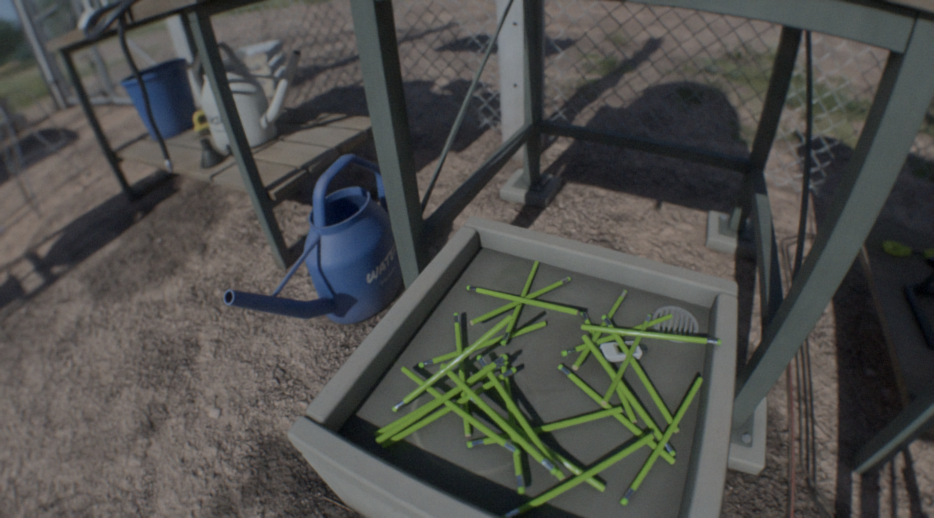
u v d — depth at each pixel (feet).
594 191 4.149
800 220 1.798
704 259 3.259
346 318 2.885
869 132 1.024
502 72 4.182
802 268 1.444
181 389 2.522
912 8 0.753
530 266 2.334
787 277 2.992
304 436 1.440
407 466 1.489
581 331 1.954
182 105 4.397
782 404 2.178
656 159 4.648
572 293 2.152
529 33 3.184
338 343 2.822
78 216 4.687
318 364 2.686
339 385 1.618
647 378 1.718
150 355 2.759
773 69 2.529
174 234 4.070
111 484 1.944
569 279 2.207
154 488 1.958
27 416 2.259
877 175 1.036
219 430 2.287
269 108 3.645
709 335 1.800
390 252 2.962
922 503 1.521
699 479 1.224
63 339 2.890
